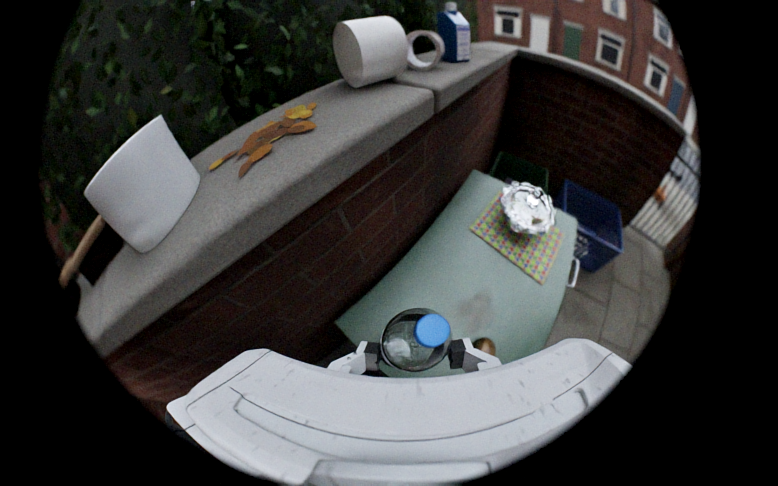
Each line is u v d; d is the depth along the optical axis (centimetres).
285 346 33.0
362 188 28.9
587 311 36.4
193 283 11.6
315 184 19.1
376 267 47.0
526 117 97.2
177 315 11.6
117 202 7.1
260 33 35.0
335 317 44.5
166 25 17.9
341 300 41.5
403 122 25.5
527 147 106.3
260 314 23.0
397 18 68.0
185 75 26.8
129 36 11.6
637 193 36.9
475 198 58.8
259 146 22.2
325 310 38.1
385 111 23.9
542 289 29.6
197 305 14.1
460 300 35.8
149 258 9.7
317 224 25.0
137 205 9.2
